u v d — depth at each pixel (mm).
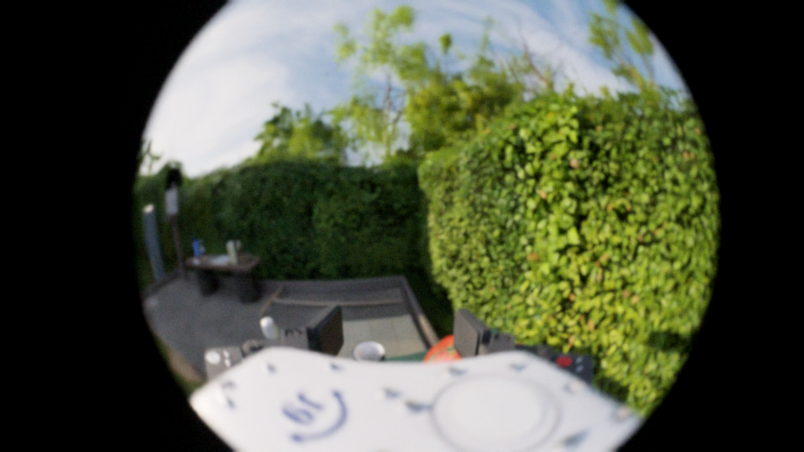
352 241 2003
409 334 1142
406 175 2077
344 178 1869
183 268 722
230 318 767
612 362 230
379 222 2140
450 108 3731
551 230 576
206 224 1136
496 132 775
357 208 2080
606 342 298
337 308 96
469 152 1049
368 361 359
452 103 3507
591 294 408
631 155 302
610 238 376
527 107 782
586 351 342
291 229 1798
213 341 430
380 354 354
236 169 1350
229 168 1325
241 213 1453
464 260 1169
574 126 434
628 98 255
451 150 1633
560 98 560
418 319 1289
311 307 1337
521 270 930
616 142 338
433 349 323
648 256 255
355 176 1925
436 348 318
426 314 1442
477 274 1082
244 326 782
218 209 1251
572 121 443
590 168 454
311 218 1883
